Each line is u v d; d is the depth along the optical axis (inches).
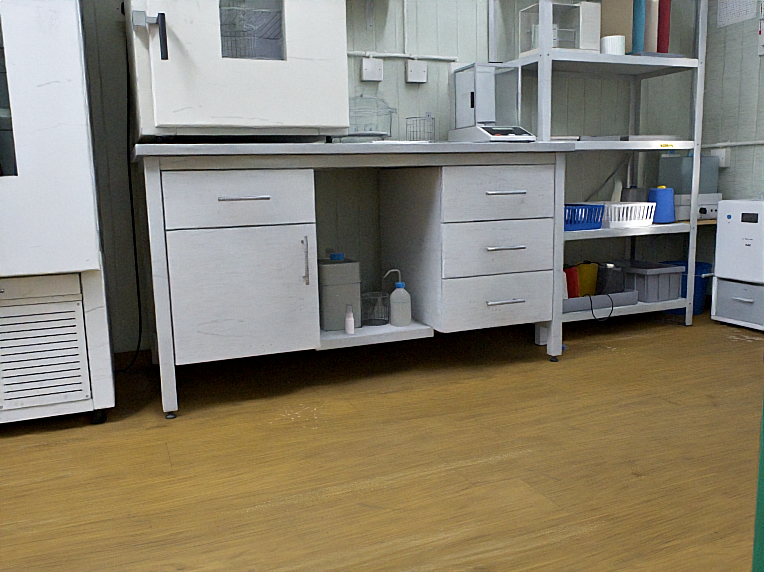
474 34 112.46
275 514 54.46
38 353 72.10
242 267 77.92
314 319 82.13
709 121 128.53
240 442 69.80
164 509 55.77
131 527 52.97
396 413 77.28
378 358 101.31
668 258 135.33
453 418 75.21
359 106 106.62
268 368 97.37
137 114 78.14
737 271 112.95
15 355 71.29
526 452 65.44
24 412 72.46
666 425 71.52
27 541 51.26
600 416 74.68
